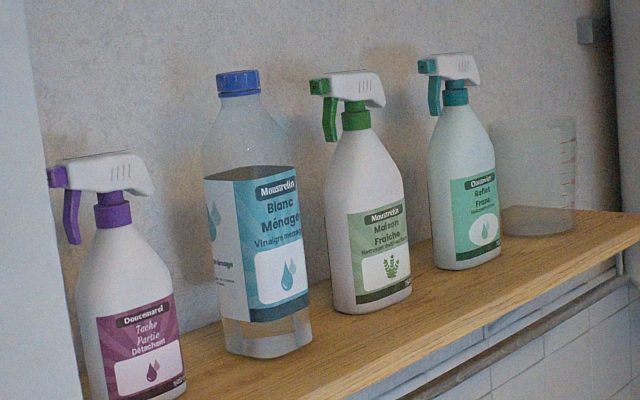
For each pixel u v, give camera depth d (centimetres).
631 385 185.2
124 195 101.4
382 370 94.3
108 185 84.2
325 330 103.7
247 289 95.2
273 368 94.3
